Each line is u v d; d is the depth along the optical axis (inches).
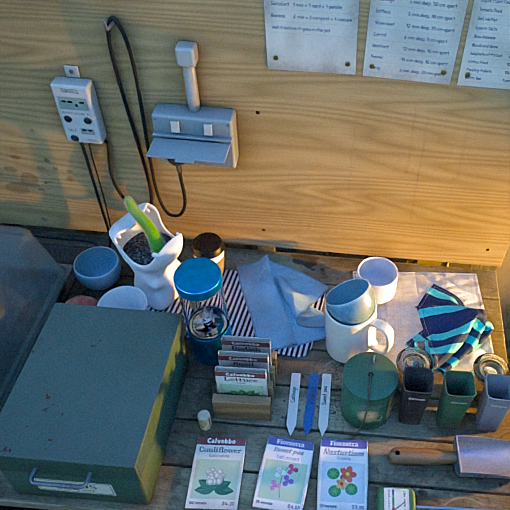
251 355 42.00
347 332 44.02
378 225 50.87
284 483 40.33
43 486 37.88
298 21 38.66
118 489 37.52
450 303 51.22
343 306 42.74
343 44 39.58
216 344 44.36
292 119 43.97
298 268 53.63
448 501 40.41
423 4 37.39
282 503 39.46
